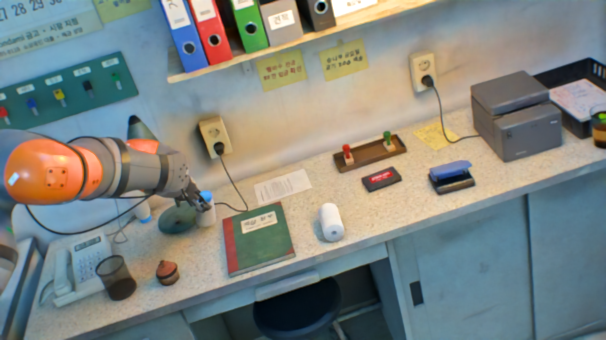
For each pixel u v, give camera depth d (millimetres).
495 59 2023
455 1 1894
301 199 1864
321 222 1674
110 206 1999
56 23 1679
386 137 1938
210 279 1652
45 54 1721
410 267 1795
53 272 1863
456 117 2043
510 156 1750
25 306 1805
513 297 1949
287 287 1644
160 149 1463
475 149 1858
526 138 1726
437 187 1714
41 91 1756
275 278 1654
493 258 1847
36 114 1766
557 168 1684
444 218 1658
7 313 1680
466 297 1906
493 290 1915
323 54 1890
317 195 1861
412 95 2026
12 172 1065
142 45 1764
